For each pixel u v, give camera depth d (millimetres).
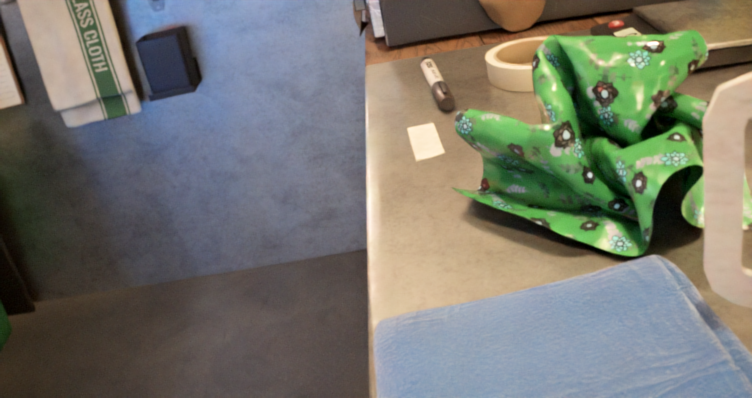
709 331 347
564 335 371
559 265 442
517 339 375
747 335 355
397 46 897
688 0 786
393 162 609
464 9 860
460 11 861
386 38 875
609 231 447
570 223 462
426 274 460
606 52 445
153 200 2041
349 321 1857
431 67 758
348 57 1869
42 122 1908
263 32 1826
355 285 1993
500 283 438
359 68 1884
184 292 2107
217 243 2118
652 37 448
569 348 361
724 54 659
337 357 1739
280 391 1664
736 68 667
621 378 336
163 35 1804
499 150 469
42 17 1695
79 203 2035
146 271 2156
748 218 442
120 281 2170
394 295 446
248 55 1853
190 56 1807
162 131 1942
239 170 2009
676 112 441
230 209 2066
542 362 356
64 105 1807
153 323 1991
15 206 2029
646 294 383
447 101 677
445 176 571
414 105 713
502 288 433
